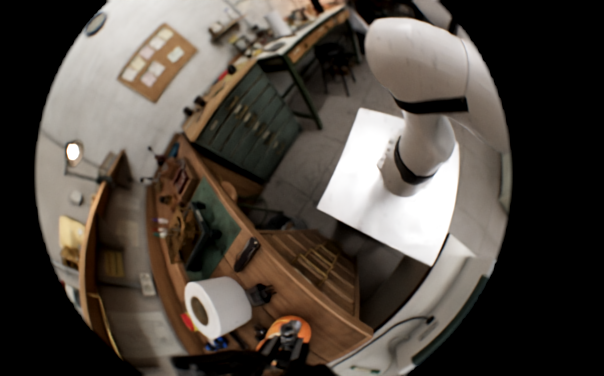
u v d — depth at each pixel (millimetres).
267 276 262
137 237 535
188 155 724
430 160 130
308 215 1145
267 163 1337
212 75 1000
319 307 183
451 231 412
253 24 898
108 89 422
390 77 97
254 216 1434
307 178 1268
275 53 654
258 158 1230
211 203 445
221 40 850
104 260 241
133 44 378
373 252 765
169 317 277
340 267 492
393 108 979
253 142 1113
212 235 344
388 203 303
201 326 174
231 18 678
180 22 522
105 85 383
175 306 351
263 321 217
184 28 583
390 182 295
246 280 282
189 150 743
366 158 378
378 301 339
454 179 182
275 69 855
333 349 116
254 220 1417
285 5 896
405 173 210
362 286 699
